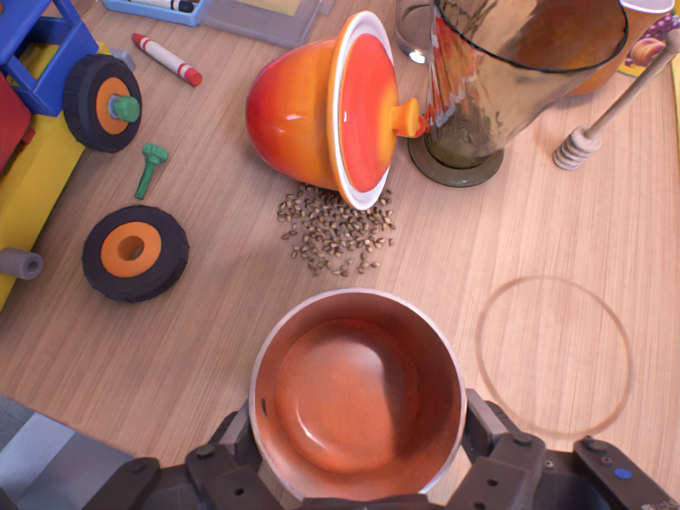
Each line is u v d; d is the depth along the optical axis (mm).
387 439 202
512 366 218
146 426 204
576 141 243
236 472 95
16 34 175
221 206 250
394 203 253
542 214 253
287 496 194
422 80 291
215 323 224
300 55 191
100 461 625
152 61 293
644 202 258
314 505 91
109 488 98
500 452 104
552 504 102
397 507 87
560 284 236
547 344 223
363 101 179
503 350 221
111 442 201
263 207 251
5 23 178
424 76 292
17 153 209
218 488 89
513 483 84
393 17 314
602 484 88
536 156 269
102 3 316
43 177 216
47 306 225
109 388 210
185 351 218
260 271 235
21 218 207
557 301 232
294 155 200
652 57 277
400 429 203
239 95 282
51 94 208
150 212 229
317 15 313
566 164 262
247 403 149
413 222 249
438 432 155
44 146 212
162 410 207
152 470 106
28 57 228
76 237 241
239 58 295
